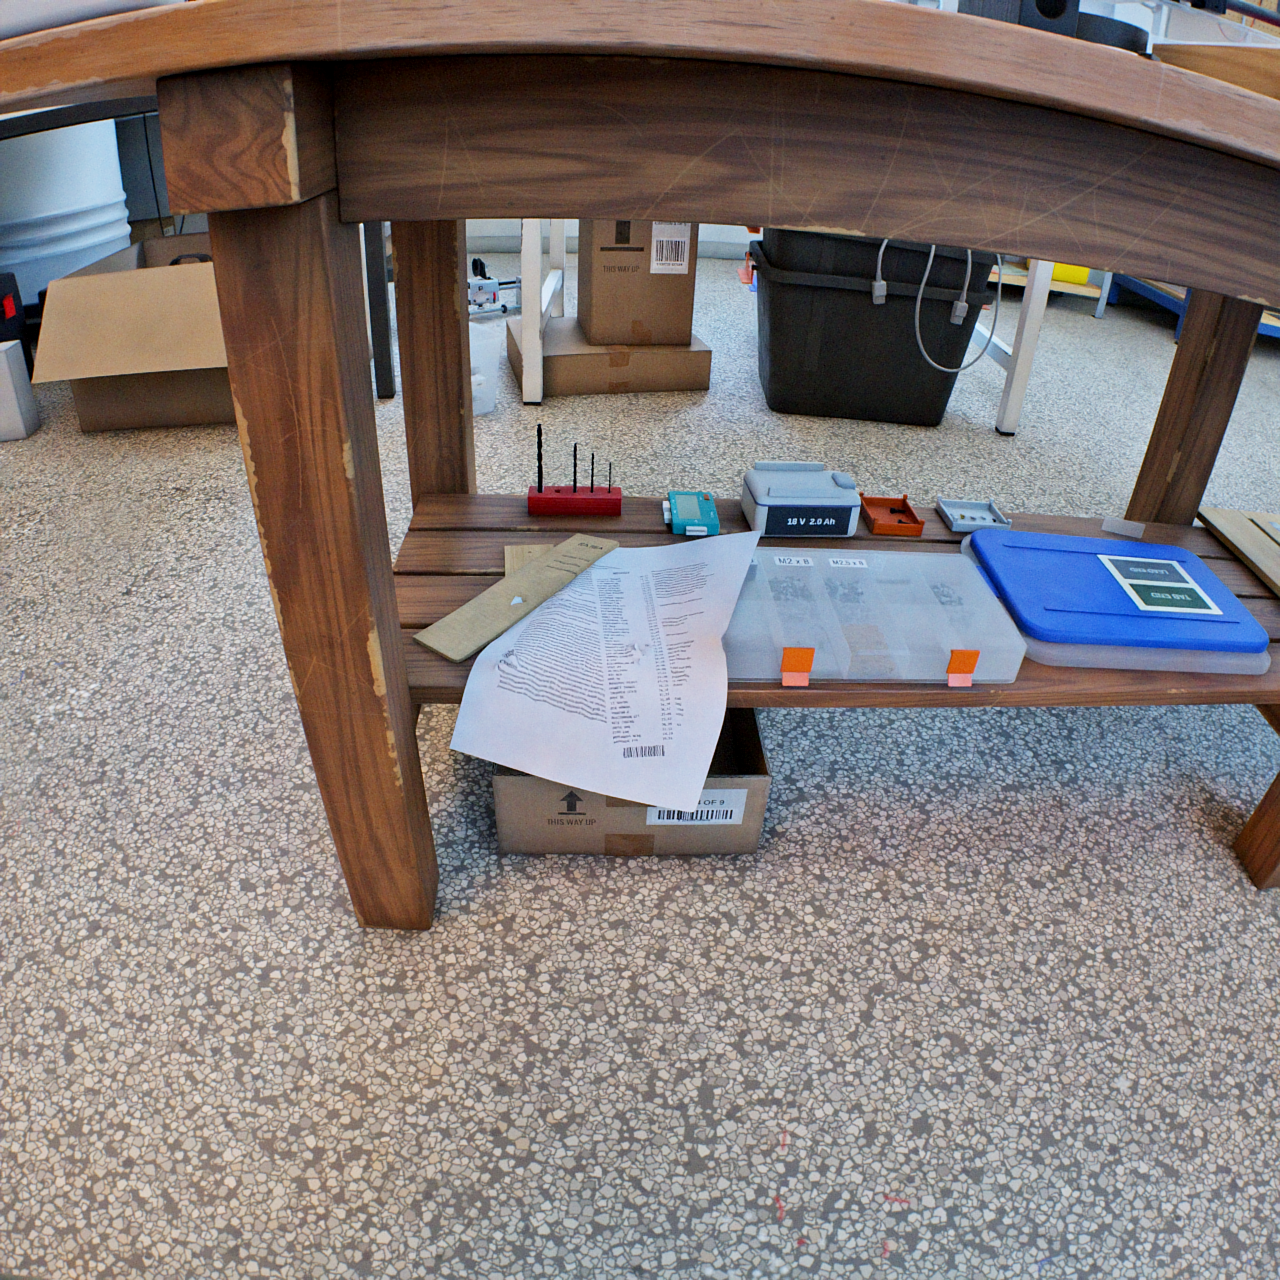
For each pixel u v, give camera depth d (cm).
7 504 144.8
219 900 77.1
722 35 31.5
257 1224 52.7
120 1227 50.5
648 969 74.4
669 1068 66.4
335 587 54.5
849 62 32.2
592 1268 52.6
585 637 73.7
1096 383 234.0
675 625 74.5
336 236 43.0
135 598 119.2
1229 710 107.4
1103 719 105.1
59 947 70.2
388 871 71.1
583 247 191.8
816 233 160.2
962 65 32.0
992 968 74.5
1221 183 41.7
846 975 74.2
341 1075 63.9
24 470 157.7
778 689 71.0
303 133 35.9
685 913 79.6
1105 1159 58.2
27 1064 60.0
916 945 76.8
